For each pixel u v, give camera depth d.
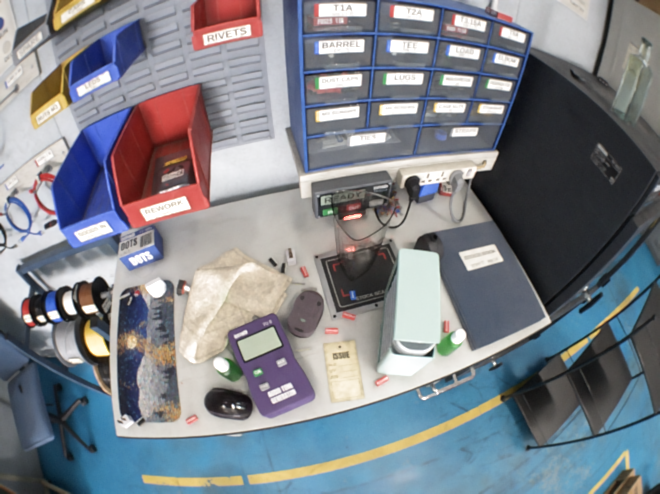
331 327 0.572
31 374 0.730
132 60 0.332
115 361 0.492
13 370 0.658
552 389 1.146
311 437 1.179
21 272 0.575
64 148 0.439
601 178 0.383
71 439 0.916
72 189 0.410
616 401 0.685
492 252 0.661
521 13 0.470
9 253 0.541
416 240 0.696
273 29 0.454
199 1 0.308
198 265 0.642
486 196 0.774
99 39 0.300
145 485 0.903
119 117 0.464
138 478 0.917
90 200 0.475
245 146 0.664
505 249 0.667
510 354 1.398
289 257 0.636
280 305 0.591
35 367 0.775
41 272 0.690
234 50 0.464
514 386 1.290
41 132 0.375
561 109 0.429
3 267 0.556
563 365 1.215
